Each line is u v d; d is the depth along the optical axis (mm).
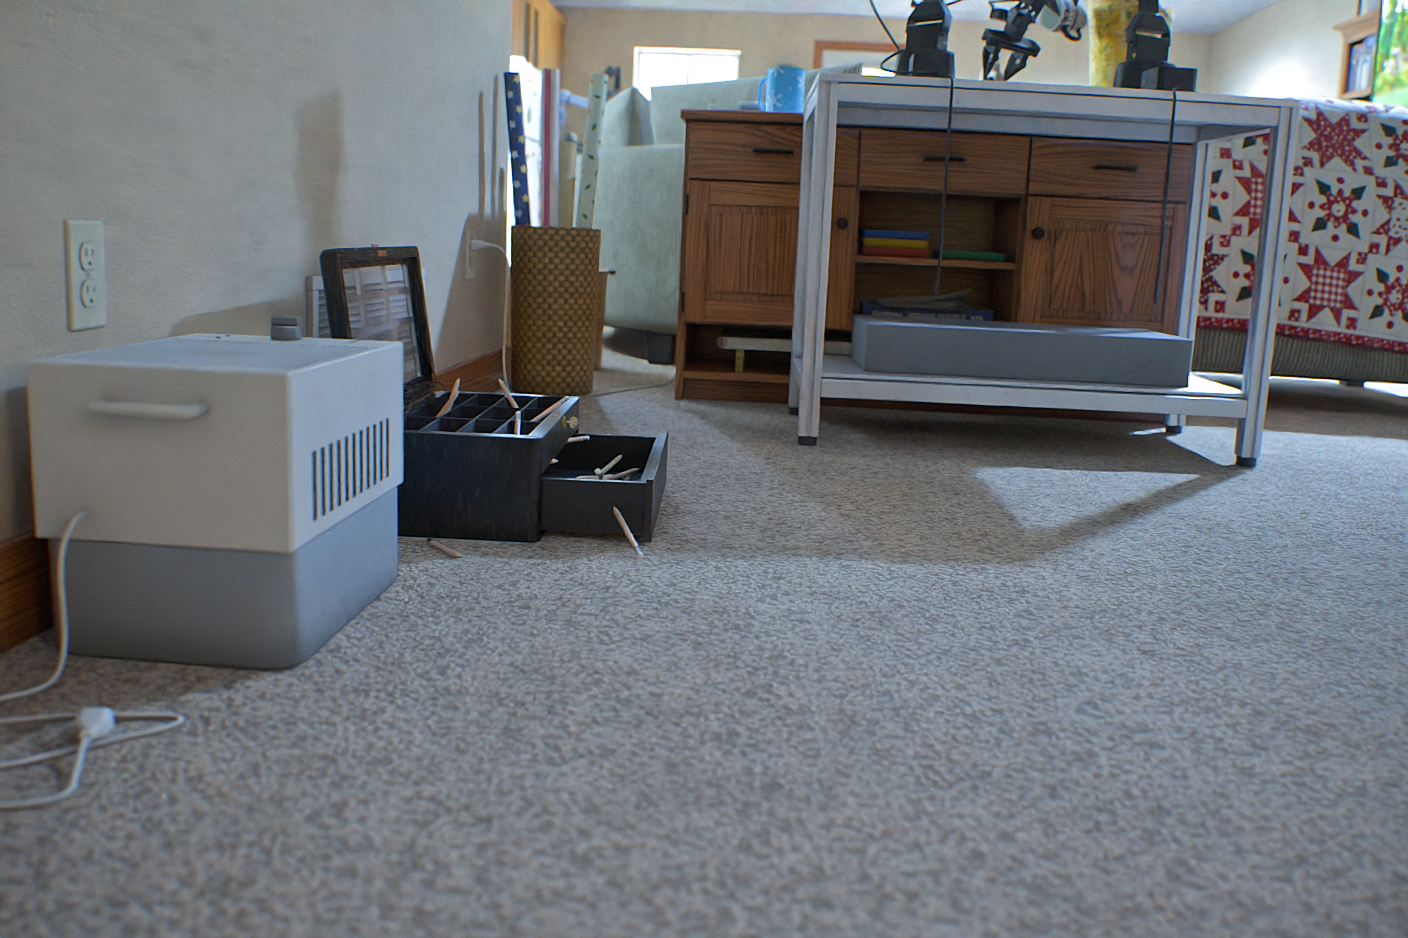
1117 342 2568
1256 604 1508
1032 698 1159
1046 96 2400
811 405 2529
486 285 3052
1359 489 2328
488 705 1085
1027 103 2403
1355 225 3367
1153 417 3122
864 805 923
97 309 1294
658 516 1846
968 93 2402
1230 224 3387
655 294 3896
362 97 2085
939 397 2514
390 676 1143
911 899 791
